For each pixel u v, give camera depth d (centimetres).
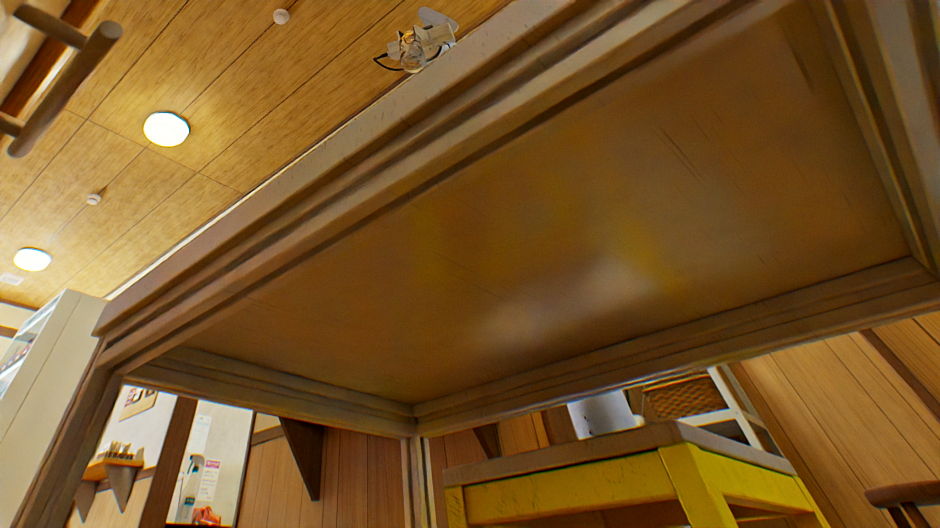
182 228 348.6
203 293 34.3
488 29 25.7
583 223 35.0
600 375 51.6
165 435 206.5
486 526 49.4
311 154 33.2
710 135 28.6
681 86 25.7
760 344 43.6
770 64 24.8
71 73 19.7
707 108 26.9
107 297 413.1
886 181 31.4
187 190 317.0
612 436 42.2
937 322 71.2
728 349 45.0
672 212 34.3
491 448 103.3
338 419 56.7
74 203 323.0
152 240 358.6
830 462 160.6
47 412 242.0
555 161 29.8
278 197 32.9
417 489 58.9
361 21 228.6
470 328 48.1
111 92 254.8
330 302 42.9
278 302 42.6
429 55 73.0
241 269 32.1
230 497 451.2
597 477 41.4
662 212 34.3
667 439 39.2
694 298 44.8
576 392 52.4
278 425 159.7
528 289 42.3
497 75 23.8
